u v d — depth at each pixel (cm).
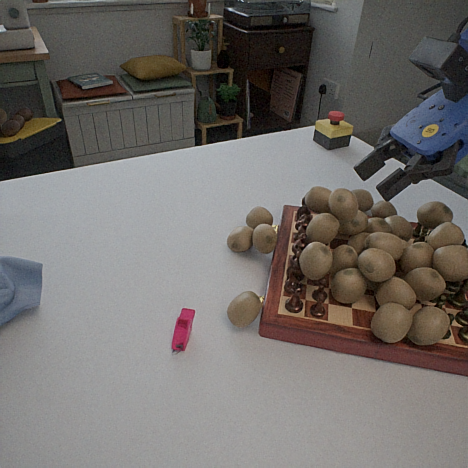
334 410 45.2
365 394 46.9
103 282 60.8
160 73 218.8
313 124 266.6
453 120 50.2
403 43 233.3
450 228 54.1
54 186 83.3
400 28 226.3
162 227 72.6
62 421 43.3
